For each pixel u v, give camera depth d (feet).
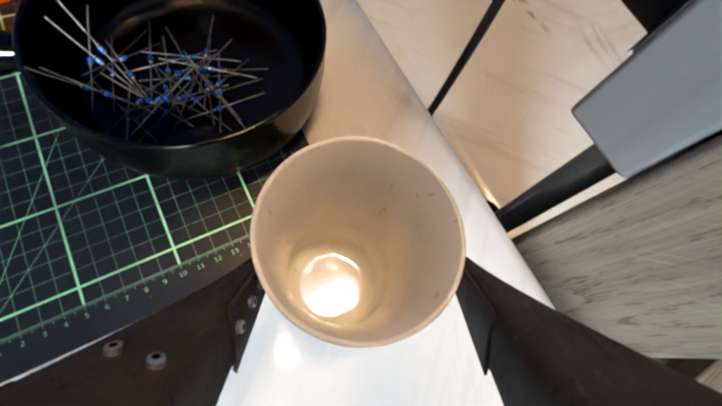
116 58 0.800
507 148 1.836
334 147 0.419
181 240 0.725
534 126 1.905
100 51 0.746
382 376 0.697
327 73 0.930
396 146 0.419
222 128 0.797
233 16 0.909
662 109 0.513
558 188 0.859
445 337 0.739
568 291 0.797
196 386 0.251
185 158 0.623
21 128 0.761
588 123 0.617
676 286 0.583
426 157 0.883
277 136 0.693
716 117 0.463
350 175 0.468
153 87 0.777
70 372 0.221
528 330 0.270
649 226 0.584
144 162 0.632
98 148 0.629
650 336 0.659
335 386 0.680
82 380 0.214
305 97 0.686
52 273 0.673
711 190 0.491
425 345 0.728
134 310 0.670
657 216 0.567
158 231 0.725
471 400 0.704
